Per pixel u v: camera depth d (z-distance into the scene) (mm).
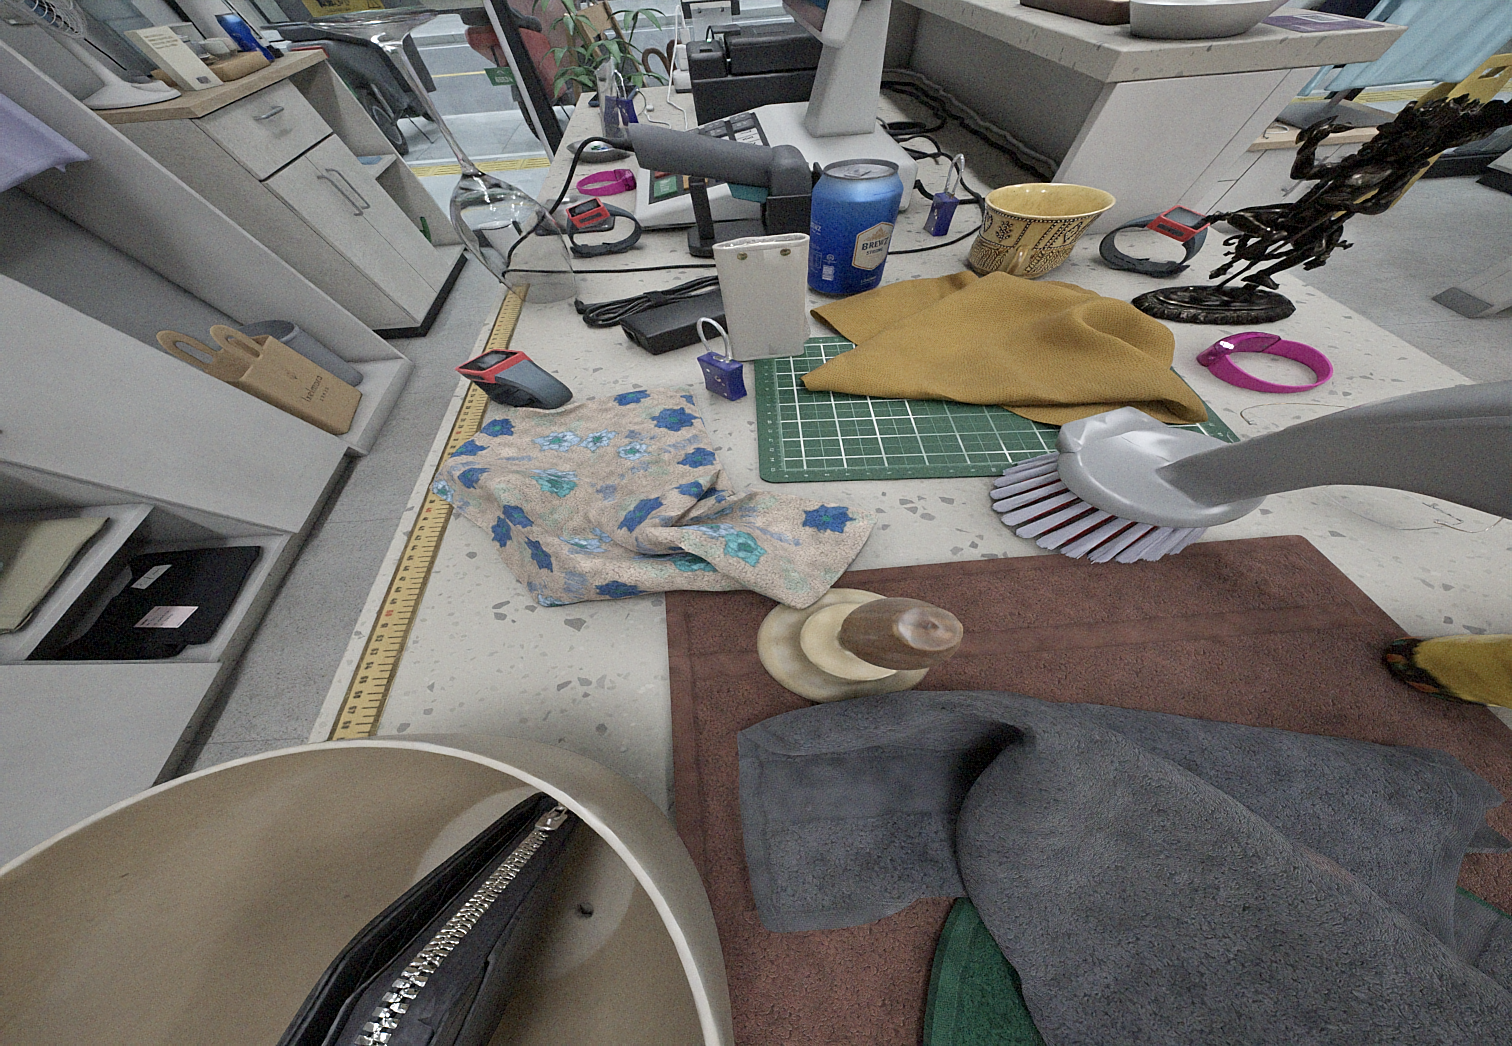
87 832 114
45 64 1179
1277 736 183
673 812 196
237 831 147
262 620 1166
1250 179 1817
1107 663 220
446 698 230
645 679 231
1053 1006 139
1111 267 439
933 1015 148
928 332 367
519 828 168
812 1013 156
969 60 750
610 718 220
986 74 713
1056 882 152
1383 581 241
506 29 1590
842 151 506
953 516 280
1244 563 247
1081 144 396
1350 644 219
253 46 1390
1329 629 224
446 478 298
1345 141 1684
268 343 1318
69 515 944
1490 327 1599
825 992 159
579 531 276
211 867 145
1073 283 429
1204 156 411
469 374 314
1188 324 382
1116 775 146
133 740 858
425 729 222
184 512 1019
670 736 214
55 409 830
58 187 1094
